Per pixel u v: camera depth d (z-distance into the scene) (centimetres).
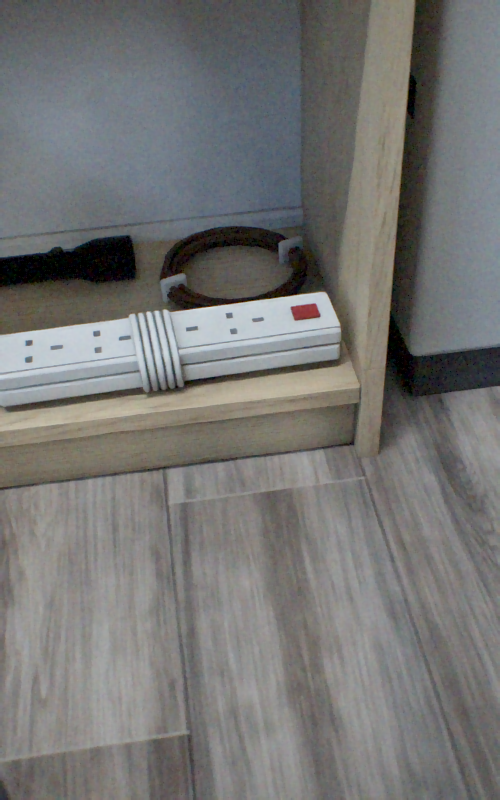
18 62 78.3
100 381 71.0
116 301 82.9
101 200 88.2
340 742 58.6
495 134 65.4
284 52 81.0
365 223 64.1
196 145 85.8
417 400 83.1
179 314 74.3
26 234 89.5
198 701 61.2
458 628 64.7
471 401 82.7
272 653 63.7
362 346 70.3
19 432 70.8
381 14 53.3
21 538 72.6
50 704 61.4
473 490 74.5
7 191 86.2
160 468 77.8
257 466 77.6
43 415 71.5
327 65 70.3
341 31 64.1
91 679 62.7
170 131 84.5
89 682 62.6
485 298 75.5
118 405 72.1
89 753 58.7
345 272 73.3
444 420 80.9
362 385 72.2
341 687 61.5
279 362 73.0
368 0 55.8
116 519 73.7
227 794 56.3
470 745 58.1
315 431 77.6
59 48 78.0
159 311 73.8
